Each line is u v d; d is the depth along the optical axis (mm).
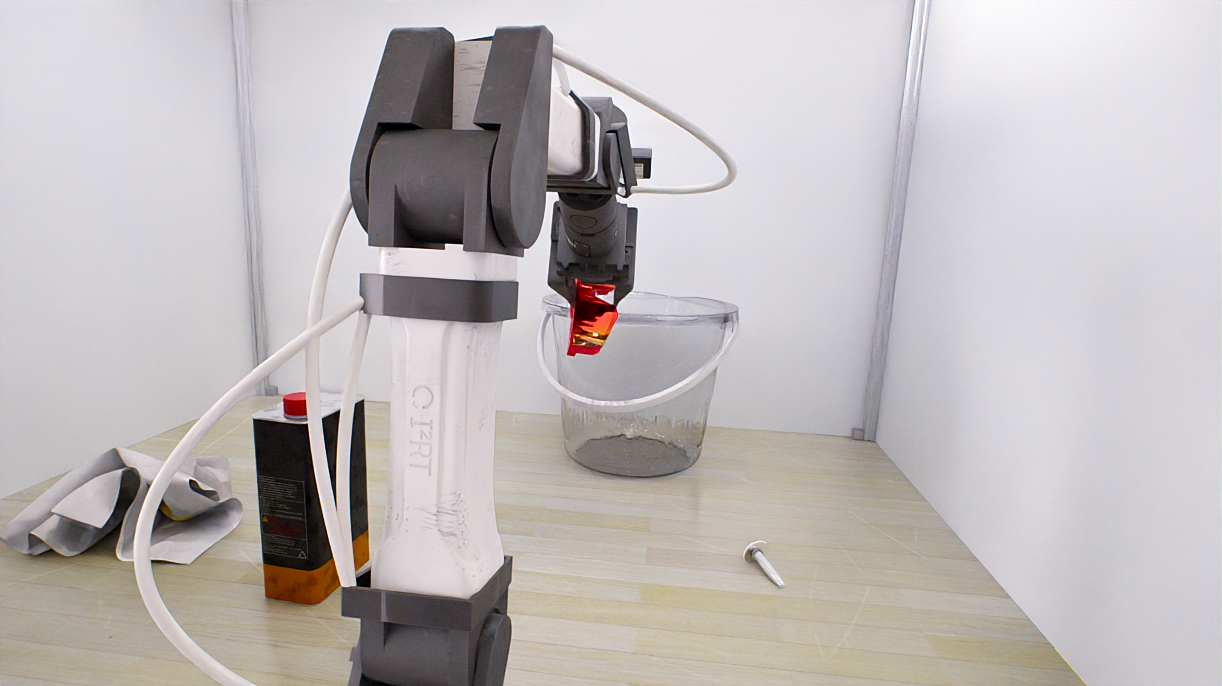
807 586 750
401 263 358
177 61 1134
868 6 1149
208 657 339
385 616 371
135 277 1077
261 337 1386
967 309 904
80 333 982
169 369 1163
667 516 915
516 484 1002
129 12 1029
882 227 1217
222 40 1239
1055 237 700
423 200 350
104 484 747
